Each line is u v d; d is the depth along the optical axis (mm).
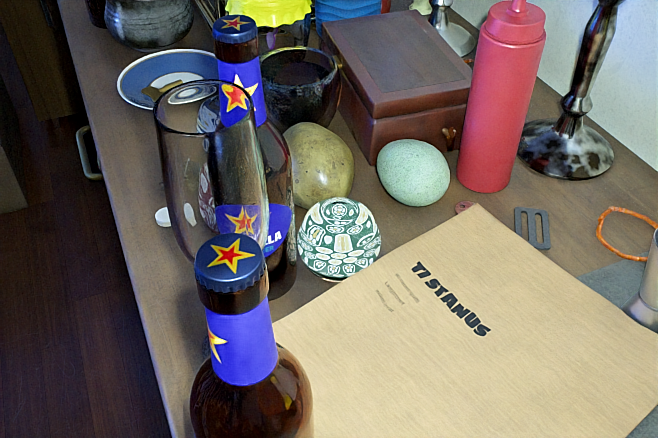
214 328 253
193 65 763
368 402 438
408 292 505
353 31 686
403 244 558
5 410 1431
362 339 477
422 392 446
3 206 1881
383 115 598
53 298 1665
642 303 476
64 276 1721
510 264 534
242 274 231
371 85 608
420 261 527
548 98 727
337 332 479
